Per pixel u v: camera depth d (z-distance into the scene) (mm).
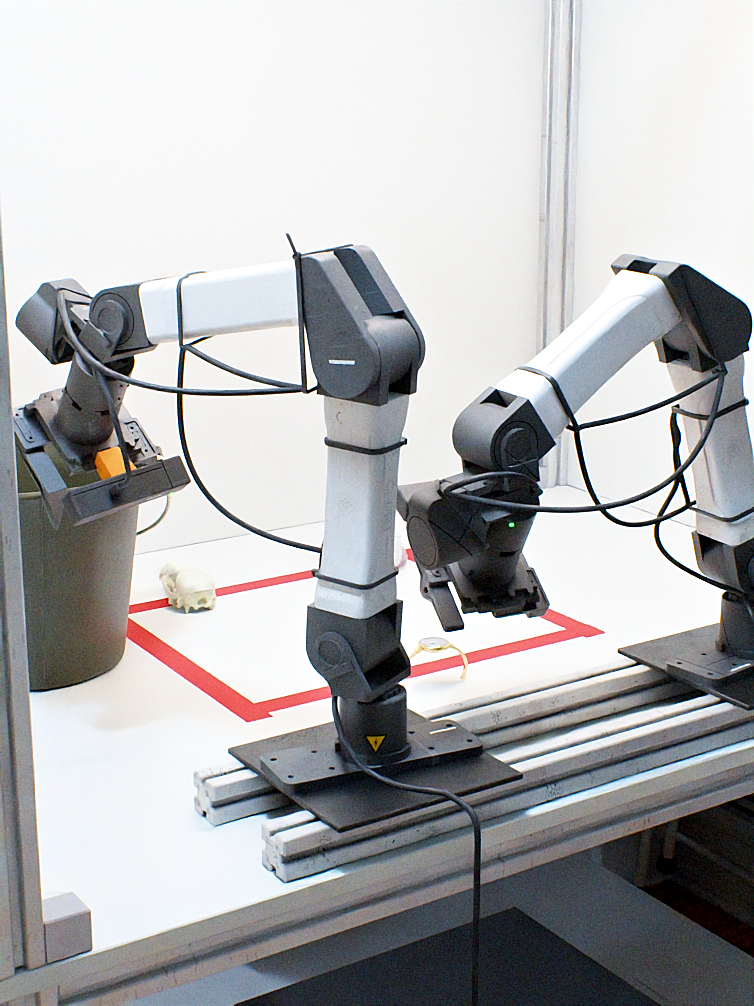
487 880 1525
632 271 1612
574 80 2480
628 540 2358
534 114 2503
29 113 2072
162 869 1423
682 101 2314
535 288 2577
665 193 2369
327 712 1756
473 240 2492
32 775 1230
